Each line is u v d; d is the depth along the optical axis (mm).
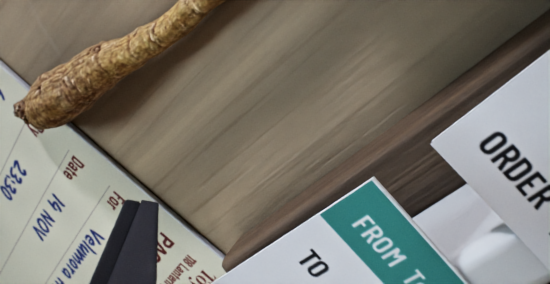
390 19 157
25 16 195
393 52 160
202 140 191
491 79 141
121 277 81
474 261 124
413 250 126
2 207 232
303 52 169
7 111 211
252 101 180
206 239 206
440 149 116
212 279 210
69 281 236
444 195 157
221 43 176
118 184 207
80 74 181
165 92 189
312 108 174
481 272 124
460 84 148
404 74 162
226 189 196
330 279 136
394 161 158
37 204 225
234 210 198
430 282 128
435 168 155
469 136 113
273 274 141
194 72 182
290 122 178
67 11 189
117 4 182
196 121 189
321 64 168
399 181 160
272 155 185
